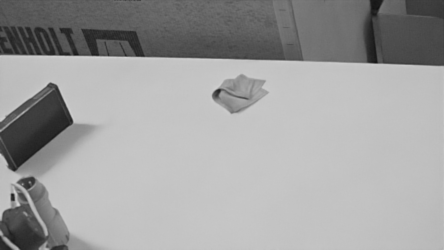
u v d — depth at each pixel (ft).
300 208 4.366
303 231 4.223
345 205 4.302
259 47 5.790
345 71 5.286
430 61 6.997
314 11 5.861
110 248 4.459
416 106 4.825
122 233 4.536
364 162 4.538
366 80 5.153
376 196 4.299
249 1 5.517
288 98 5.194
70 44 6.678
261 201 4.484
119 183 4.903
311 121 4.949
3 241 3.598
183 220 4.508
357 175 4.467
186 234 4.412
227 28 5.791
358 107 4.950
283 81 5.359
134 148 5.152
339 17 6.459
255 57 5.879
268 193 4.523
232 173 4.733
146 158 5.040
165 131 5.221
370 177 4.428
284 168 4.660
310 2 5.759
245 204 4.495
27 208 4.268
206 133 5.101
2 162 5.379
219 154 4.903
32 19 6.646
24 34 6.841
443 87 4.909
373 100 4.971
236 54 5.941
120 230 4.560
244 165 4.765
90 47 6.595
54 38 6.706
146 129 5.288
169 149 5.058
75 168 5.130
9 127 5.094
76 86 5.937
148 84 5.720
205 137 5.070
